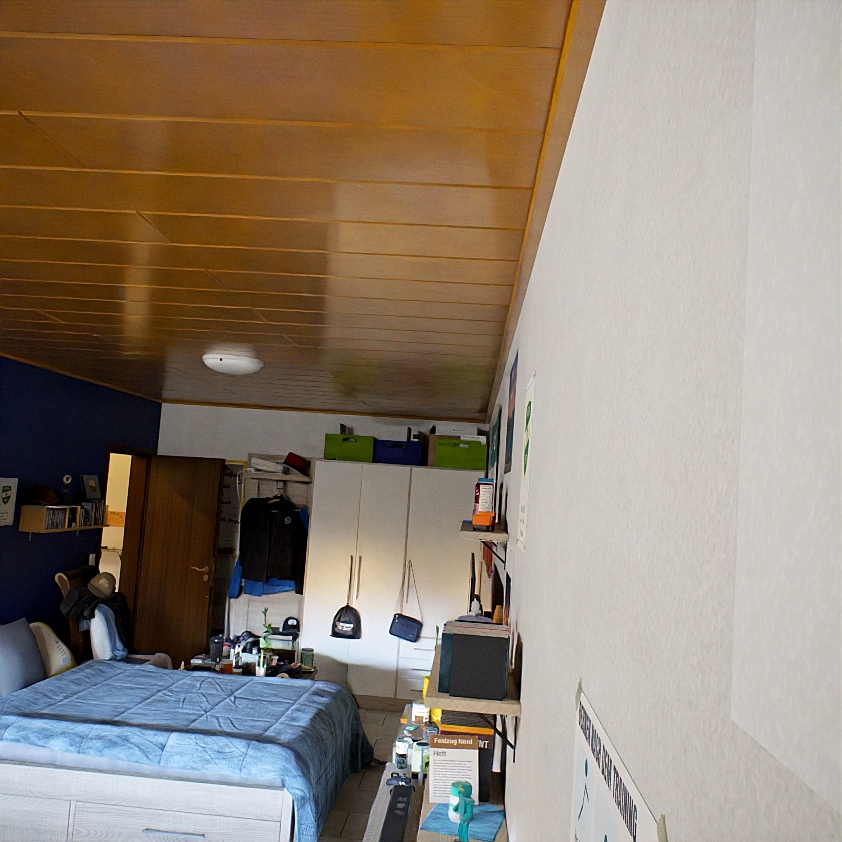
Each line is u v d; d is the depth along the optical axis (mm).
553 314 1521
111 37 1259
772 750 340
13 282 3032
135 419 7106
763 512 368
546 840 1108
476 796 1980
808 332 330
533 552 1631
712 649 431
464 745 2002
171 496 7273
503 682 1725
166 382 6084
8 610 5312
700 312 497
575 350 1134
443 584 6827
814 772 299
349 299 2925
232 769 3807
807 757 306
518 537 2119
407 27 1172
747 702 373
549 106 1379
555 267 1543
